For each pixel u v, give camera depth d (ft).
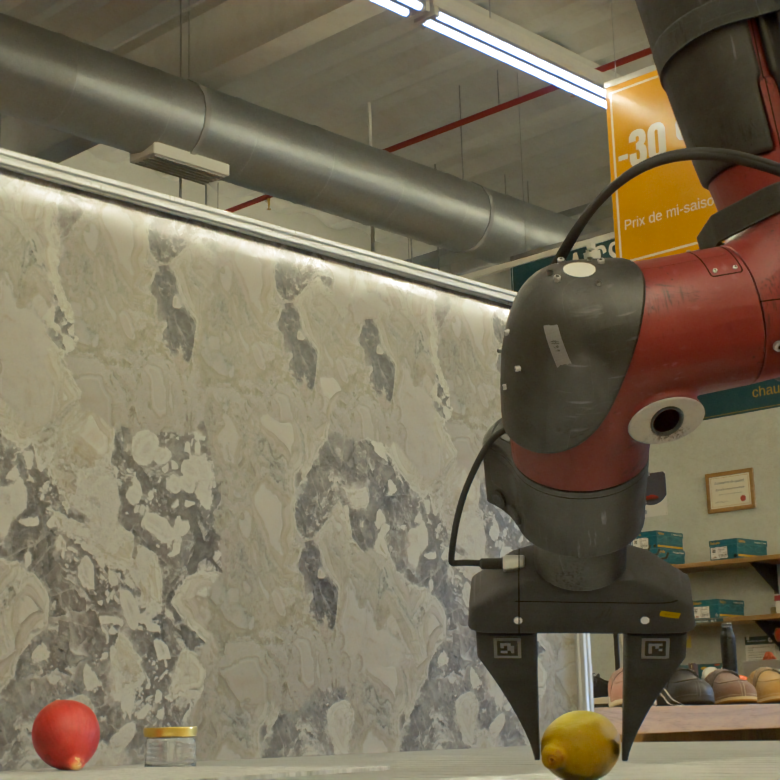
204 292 7.011
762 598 31.173
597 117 29.921
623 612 3.137
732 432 32.228
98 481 6.402
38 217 6.420
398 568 7.611
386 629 7.474
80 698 6.151
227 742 6.647
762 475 31.579
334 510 7.362
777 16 2.858
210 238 7.097
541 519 2.968
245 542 6.923
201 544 6.738
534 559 3.149
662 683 3.276
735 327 2.774
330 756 6.789
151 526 6.558
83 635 6.214
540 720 8.192
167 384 6.759
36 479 6.185
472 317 8.382
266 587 6.965
